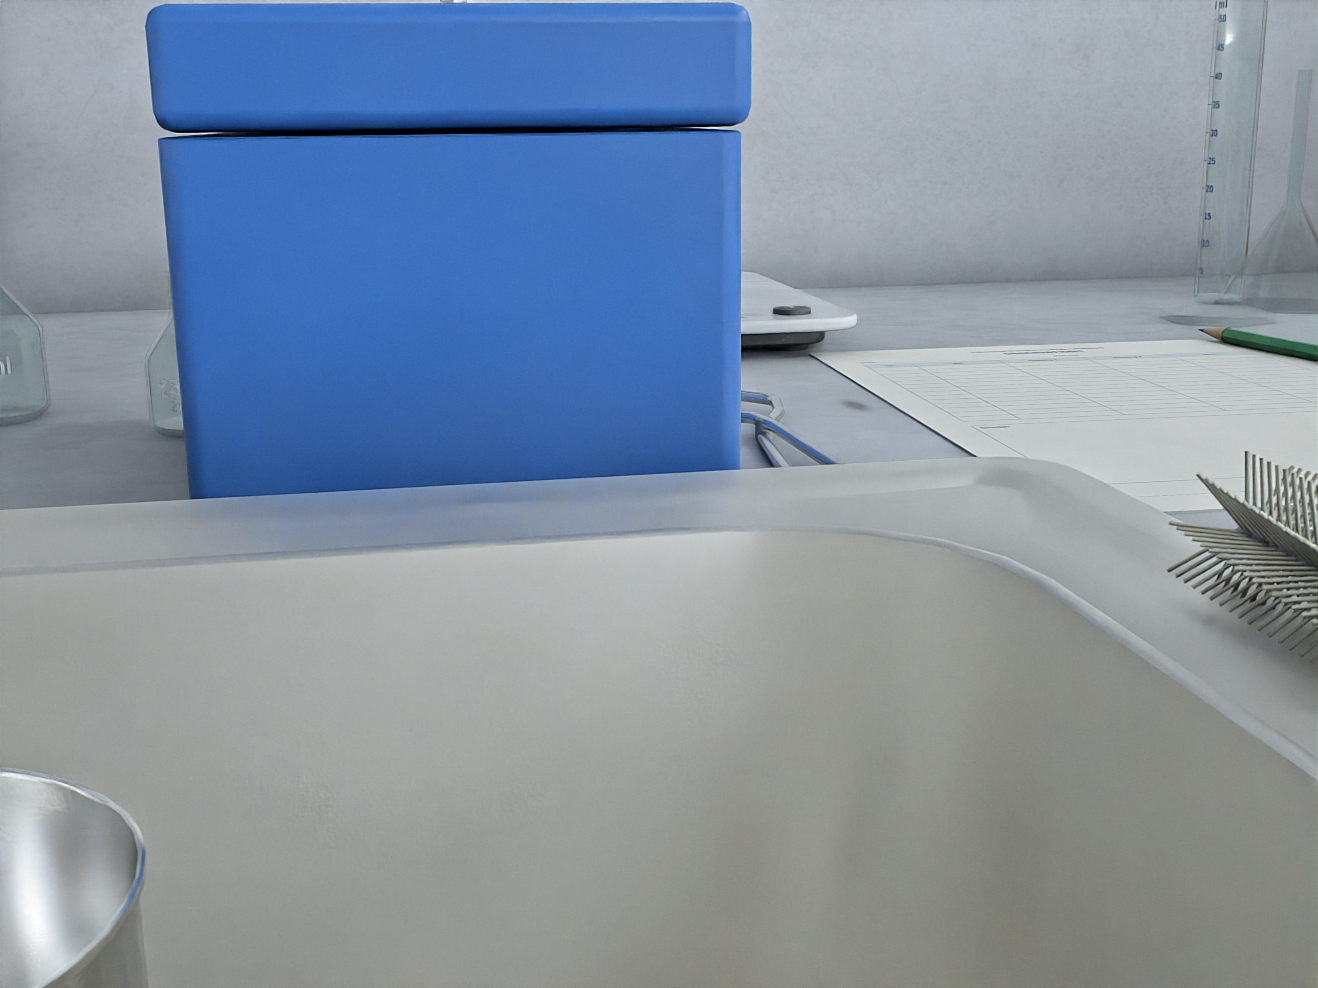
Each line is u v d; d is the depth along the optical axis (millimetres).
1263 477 269
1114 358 676
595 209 369
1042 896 295
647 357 379
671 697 344
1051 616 294
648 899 350
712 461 388
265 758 328
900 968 342
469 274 369
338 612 326
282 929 335
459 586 331
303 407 372
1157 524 317
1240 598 273
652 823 348
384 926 339
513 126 363
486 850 341
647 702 343
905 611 333
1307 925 214
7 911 246
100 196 882
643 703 343
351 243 364
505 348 375
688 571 340
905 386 613
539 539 333
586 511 345
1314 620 233
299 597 324
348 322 368
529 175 365
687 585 340
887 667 337
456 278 369
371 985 341
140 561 319
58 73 862
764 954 355
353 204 362
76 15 856
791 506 349
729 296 379
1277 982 220
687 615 341
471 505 344
